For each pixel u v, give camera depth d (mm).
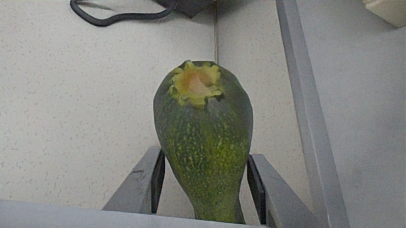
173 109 112
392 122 203
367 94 223
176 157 116
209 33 384
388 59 221
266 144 258
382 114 210
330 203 200
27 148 225
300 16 307
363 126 217
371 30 240
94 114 262
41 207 61
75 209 61
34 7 287
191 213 258
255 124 276
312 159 218
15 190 209
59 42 280
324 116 244
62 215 59
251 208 245
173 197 258
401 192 184
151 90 301
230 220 165
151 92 300
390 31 227
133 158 258
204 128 106
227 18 382
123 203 101
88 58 286
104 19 310
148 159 136
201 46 366
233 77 121
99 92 274
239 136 110
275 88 273
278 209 98
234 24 364
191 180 125
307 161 220
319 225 90
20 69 252
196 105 109
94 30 305
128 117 275
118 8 335
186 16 371
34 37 271
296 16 303
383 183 194
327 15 280
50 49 273
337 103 240
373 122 213
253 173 126
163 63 325
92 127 255
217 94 109
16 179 212
